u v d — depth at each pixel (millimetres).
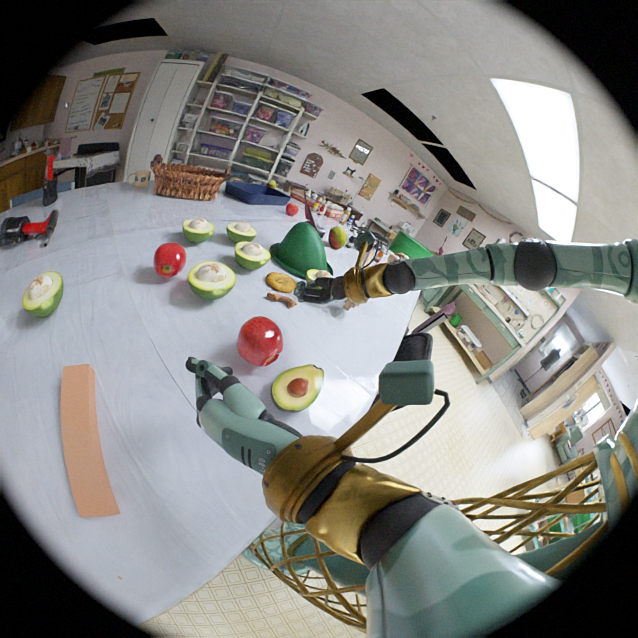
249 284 491
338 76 1225
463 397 1884
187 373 264
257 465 104
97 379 169
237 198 986
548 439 2251
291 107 1664
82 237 289
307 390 297
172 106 1108
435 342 2555
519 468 1278
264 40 663
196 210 679
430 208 3723
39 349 109
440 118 1208
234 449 108
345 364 437
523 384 3500
